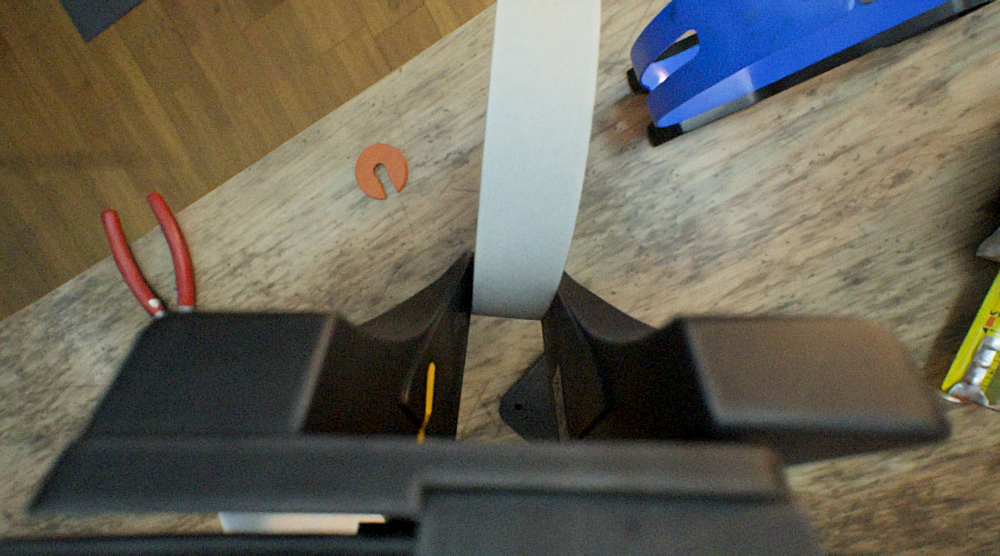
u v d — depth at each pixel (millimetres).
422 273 277
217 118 1253
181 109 1265
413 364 69
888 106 230
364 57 1170
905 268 237
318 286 288
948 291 236
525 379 264
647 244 255
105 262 310
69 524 340
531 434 268
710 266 251
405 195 273
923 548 252
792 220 242
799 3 125
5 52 1323
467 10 1117
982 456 243
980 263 232
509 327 273
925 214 233
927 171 231
